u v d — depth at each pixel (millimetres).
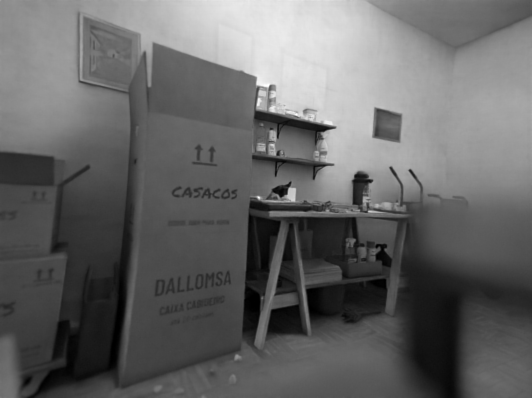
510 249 200
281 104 2367
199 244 1463
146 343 1344
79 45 1744
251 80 1590
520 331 2193
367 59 3047
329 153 2787
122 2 1873
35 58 1661
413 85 3450
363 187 2762
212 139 1499
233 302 1564
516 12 3247
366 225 3058
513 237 200
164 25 1994
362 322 2030
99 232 1793
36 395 1288
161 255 1369
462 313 242
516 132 3289
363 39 3009
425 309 238
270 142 2276
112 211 1825
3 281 1187
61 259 1270
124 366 1303
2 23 1606
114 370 1421
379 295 2606
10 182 1221
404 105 3374
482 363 1706
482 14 3255
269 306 1627
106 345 1397
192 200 1443
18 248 1235
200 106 1459
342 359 220
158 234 1365
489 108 3497
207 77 1464
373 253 2271
